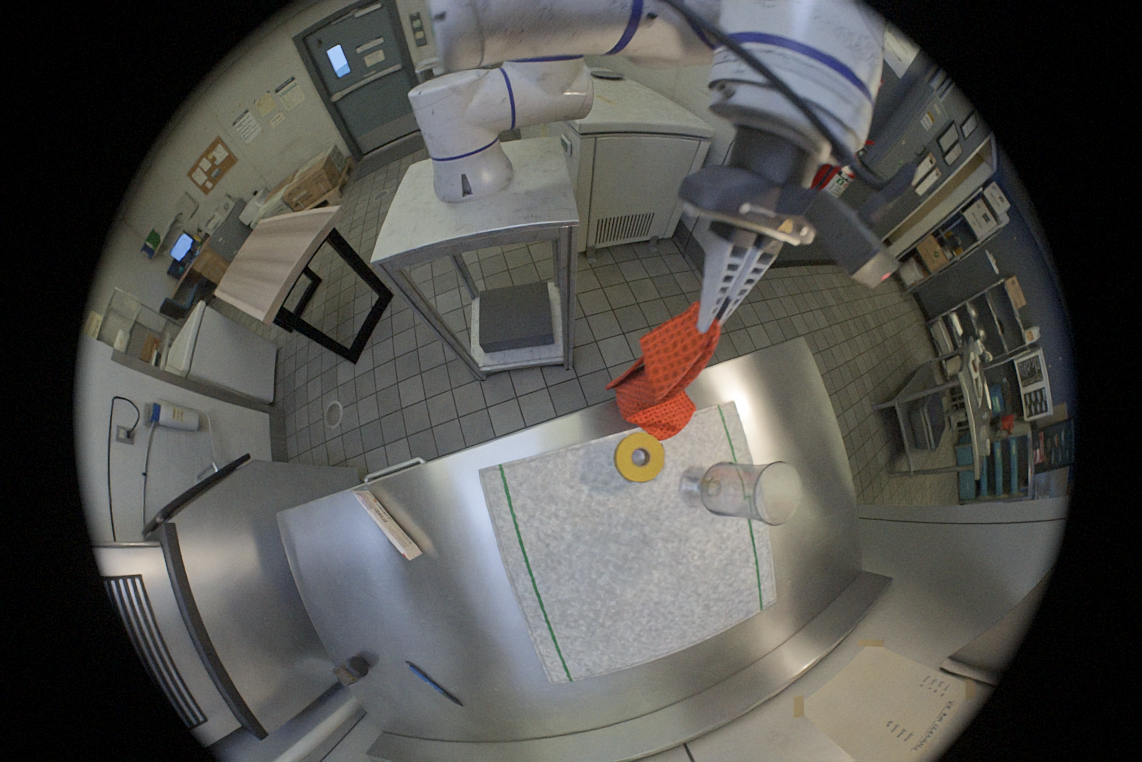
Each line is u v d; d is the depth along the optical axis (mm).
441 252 497
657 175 997
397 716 285
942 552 207
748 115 74
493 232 475
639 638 360
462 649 347
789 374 466
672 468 419
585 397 1349
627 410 391
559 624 363
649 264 1527
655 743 239
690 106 802
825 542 398
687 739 228
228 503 352
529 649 355
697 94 706
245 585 298
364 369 1344
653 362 248
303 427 1257
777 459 431
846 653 227
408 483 404
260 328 1394
